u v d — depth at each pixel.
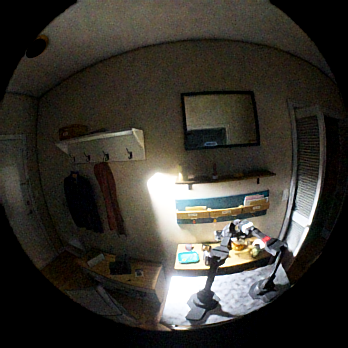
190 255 0.878
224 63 0.912
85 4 0.251
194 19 0.662
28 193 1.022
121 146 1.056
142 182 1.070
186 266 0.761
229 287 0.505
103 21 0.539
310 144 0.713
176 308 0.388
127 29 0.711
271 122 0.894
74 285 0.676
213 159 0.982
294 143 0.859
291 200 0.887
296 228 0.756
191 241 1.050
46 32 0.257
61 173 1.216
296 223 0.779
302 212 0.778
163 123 1.015
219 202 0.984
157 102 1.010
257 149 0.928
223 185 0.983
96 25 0.553
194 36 0.879
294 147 0.855
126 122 1.056
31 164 1.171
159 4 0.490
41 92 1.134
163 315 0.319
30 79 0.711
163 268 1.119
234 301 0.355
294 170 0.870
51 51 0.563
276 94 0.864
